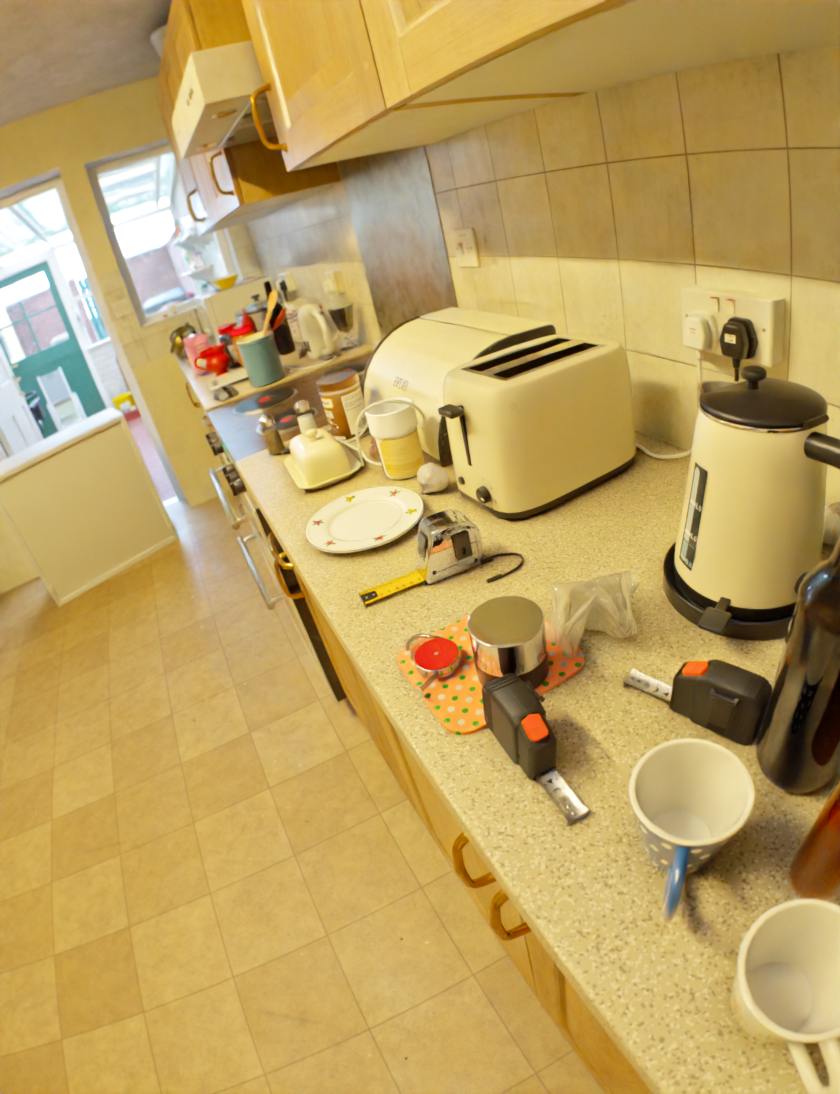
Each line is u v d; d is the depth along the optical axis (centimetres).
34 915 128.2
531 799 43.4
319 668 163.8
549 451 73.5
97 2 129.3
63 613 266.4
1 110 183.4
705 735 44.0
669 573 59.2
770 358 61.0
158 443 331.3
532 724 43.1
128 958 116.4
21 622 268.7
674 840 30.3
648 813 37.7
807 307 55.8
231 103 92.3
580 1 30.1
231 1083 89.3
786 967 26.8
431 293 137.5
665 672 50.8
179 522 323.7
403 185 124.1
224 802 155.2
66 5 122.7
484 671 52.0
